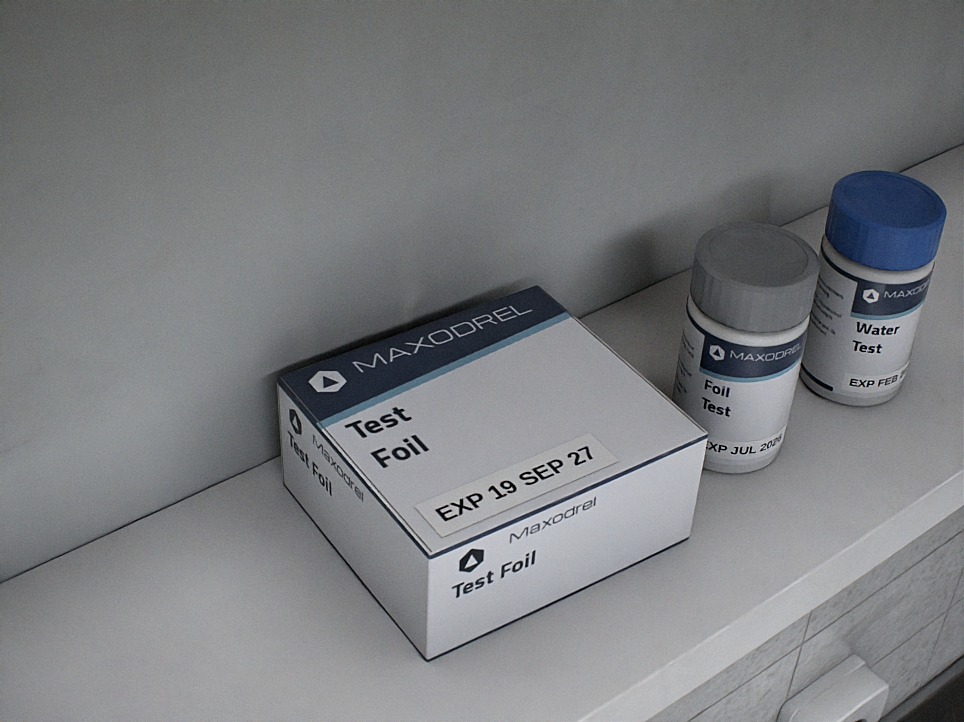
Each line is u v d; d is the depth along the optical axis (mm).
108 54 416
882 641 1064
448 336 529
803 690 1008
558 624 491
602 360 522
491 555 462
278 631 484
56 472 486
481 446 484
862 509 540
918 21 676
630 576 510
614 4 539
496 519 458
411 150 514
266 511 527
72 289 452
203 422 519
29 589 492
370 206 516
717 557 518
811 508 539
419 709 461
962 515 1034
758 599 503
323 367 512
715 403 533
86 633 478
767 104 633
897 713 1169
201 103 446
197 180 461
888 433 574
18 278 437
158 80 432
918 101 713
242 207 479
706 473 552
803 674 994
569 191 580
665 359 605
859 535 529
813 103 655
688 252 653
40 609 485
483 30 505
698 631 491
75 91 415
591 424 494
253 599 494
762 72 619
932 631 1129
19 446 470
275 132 471
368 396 501
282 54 456
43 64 404
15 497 480
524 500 464
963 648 1209
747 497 543
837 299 561
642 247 629
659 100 585
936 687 1191
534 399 503
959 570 1094
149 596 493
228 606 491
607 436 490
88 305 459
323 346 537
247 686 465
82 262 449
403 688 467
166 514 524
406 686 468
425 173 524
